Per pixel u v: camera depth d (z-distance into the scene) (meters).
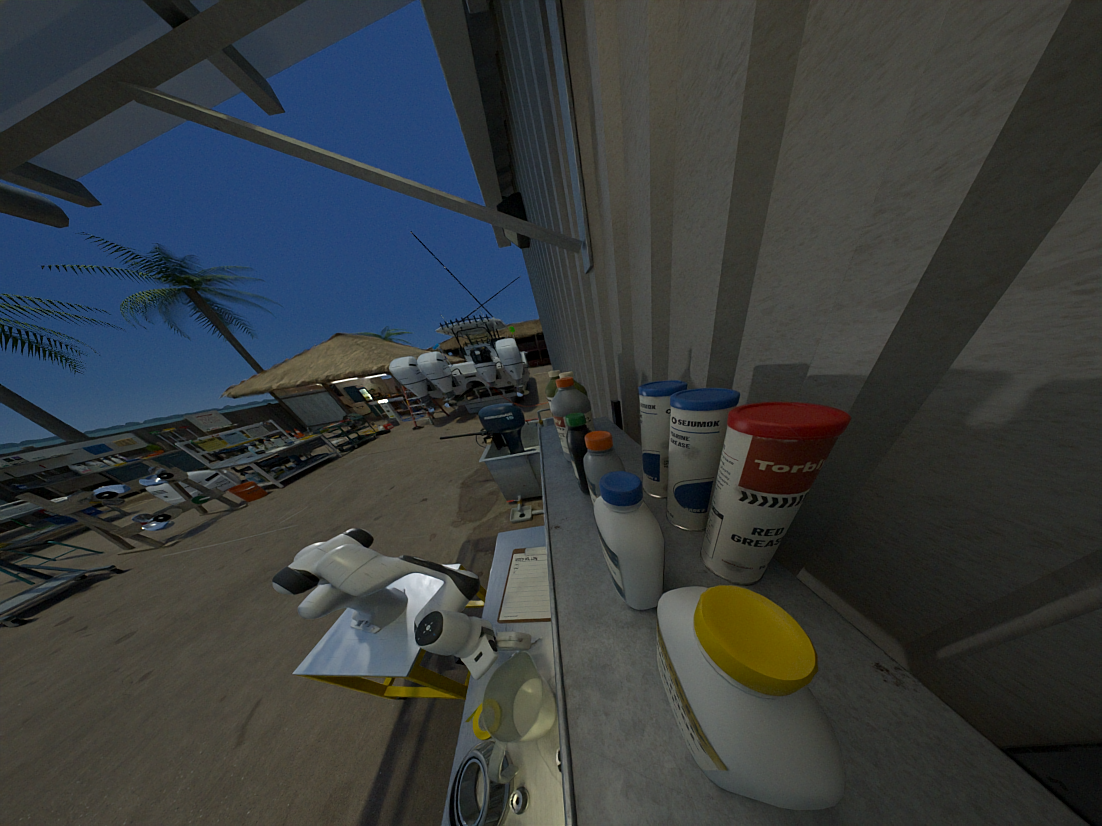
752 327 0.239
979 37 0.091
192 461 6.215
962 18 0.093
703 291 0.261
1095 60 0.079
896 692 0.149
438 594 0.599
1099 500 0.104
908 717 0.140
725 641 0.072
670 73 0.240
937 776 0.122
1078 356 0.100
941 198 0.108
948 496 0.146
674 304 0.348
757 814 0.120
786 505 0.156
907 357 0.137
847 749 0.133
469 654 0.522
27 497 2.337
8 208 0.504
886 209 0.124
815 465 0.136
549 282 1.297
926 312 0.125
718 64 0.181
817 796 0.069
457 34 0.798
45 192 0.505
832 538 0.222
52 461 4.794
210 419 7.151
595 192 0.485
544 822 0.423
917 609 0.176
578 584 0.252
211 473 4.450
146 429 6.104
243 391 7.994
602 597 0.235
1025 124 0.090
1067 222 0.095
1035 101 0.087
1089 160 0.088
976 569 0.143
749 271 0.222
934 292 0.120
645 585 0.185
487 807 0.412
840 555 0.219
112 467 5.134
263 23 0.373
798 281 0.189
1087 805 0.105
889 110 0.127
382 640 0.871
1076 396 0.102
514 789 0.461
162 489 3.949
